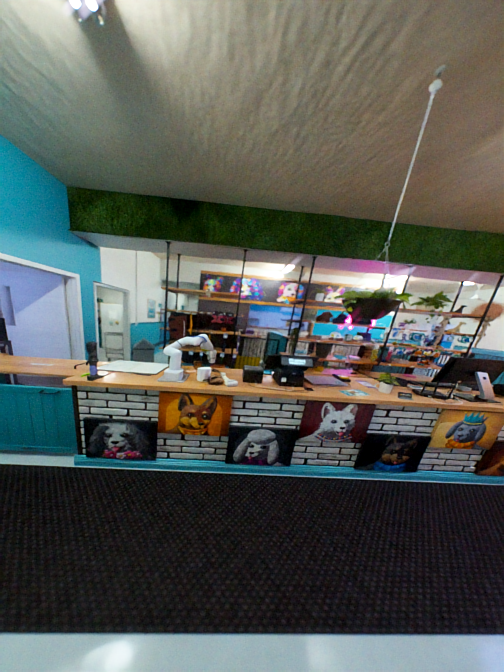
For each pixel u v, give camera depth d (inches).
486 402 57.99
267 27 35.45
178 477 55.74
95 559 36.15
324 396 52.34
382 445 57.59
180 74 43.47
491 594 35.78
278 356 55.87
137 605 30.93
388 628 30.68
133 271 151.25
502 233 97.52
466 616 32.70
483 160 58.41
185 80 44.51
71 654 26.17
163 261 196.34
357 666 27.05
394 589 35.37
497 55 36.60
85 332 110.43
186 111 51.30
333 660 27.37
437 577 37.63
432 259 99.81
